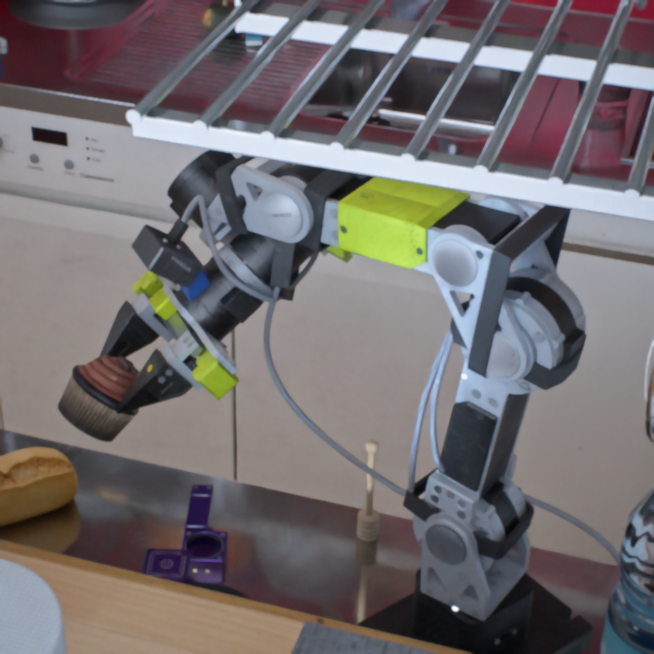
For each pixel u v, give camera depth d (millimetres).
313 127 2114
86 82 2228
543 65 523
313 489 2483
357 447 2405
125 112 2177
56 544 1353
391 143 2076
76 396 1169
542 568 1341
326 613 1286
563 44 529
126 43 2386
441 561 1184
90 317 2433
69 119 2237
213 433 2485
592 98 478
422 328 2242
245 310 1166
